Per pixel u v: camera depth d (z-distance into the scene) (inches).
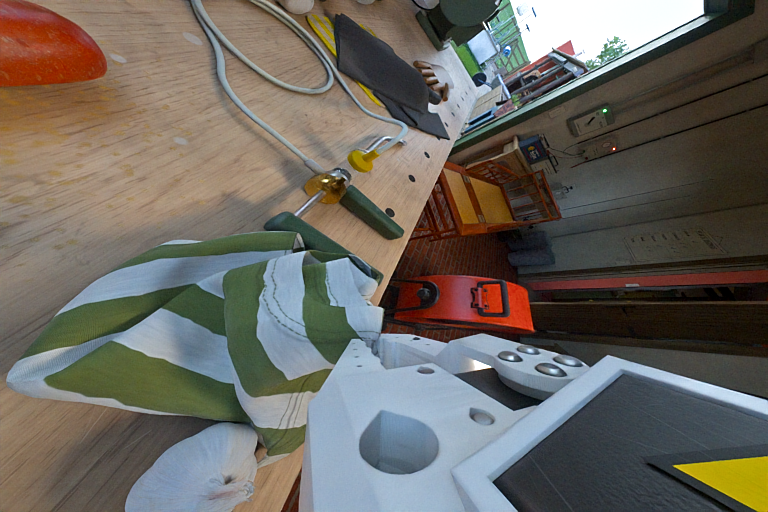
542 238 126.73
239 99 8.49
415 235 73.41
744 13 56.42
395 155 14.99
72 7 6.00
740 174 86.34
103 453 4.29
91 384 3.72
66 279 4.61
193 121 7.16
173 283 5.06
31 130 4.89
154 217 5.82
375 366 2.98
